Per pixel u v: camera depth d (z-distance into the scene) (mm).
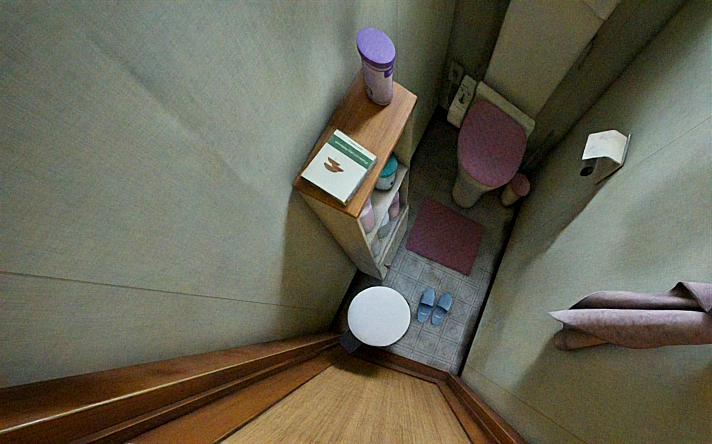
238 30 233
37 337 187
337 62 389
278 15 265
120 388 227
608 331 396
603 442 404
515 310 914
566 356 565
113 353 245
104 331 229
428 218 1255
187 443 257
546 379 598
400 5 503
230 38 230
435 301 1241
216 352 387
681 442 310
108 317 227
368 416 510
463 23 916
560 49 774
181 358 325
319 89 374
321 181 402
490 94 936
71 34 147
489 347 1003
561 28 727
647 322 336
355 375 760
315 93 369
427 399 812
